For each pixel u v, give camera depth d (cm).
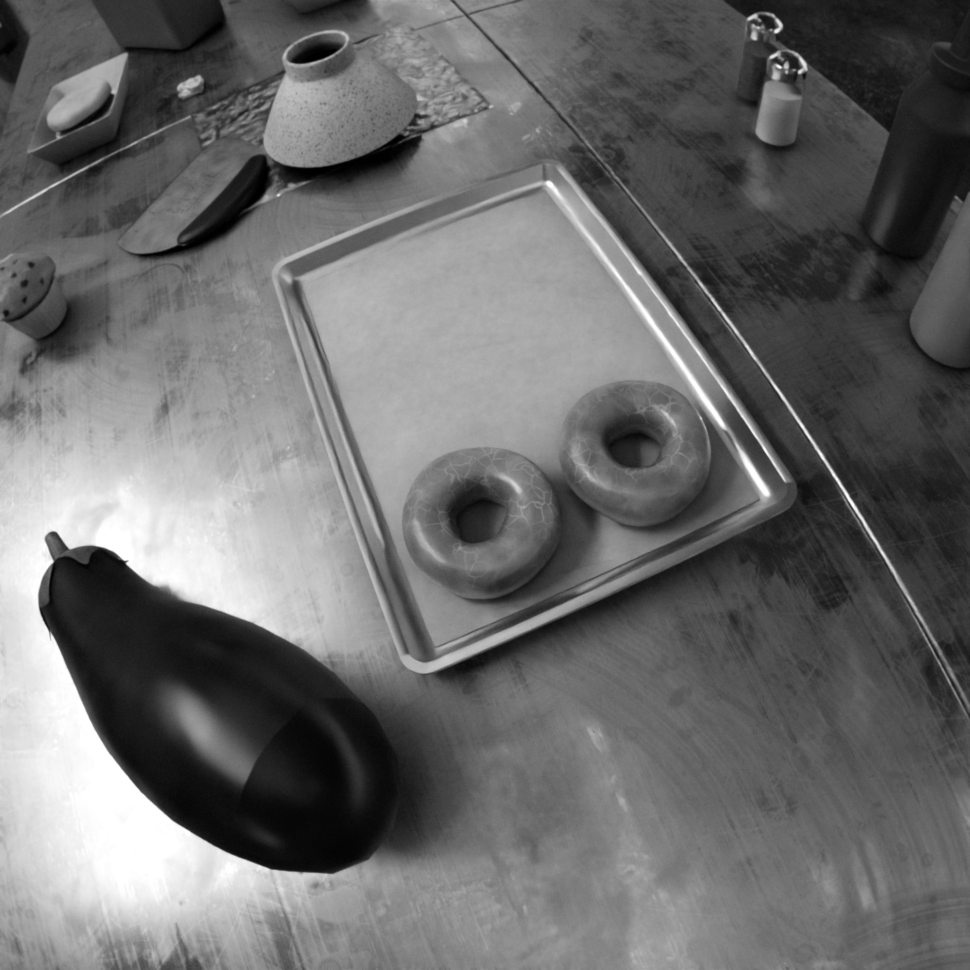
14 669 42.5
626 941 31.6
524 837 34.7
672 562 38.0
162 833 36.7
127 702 28.9
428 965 32.2
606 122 58.6
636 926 31.8
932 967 28.0
